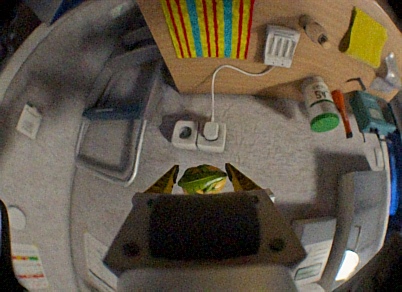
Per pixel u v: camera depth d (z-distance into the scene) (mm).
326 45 113
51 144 328
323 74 247
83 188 414
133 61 511
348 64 171
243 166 349
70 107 415
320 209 254
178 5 177
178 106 458
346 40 120
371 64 103
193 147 368
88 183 418
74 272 244
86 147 489
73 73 386
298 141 340
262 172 333
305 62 242
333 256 155
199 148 373
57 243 242
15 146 139
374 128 177
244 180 117
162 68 425
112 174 411
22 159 173
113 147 452
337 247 160
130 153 427
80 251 302
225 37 243
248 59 293
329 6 81
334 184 266
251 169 342
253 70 323
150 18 206
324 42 111
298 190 293
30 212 160
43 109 270
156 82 405
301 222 226
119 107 392
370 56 89
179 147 386
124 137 457
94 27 393
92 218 359
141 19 617
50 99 298
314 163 307
